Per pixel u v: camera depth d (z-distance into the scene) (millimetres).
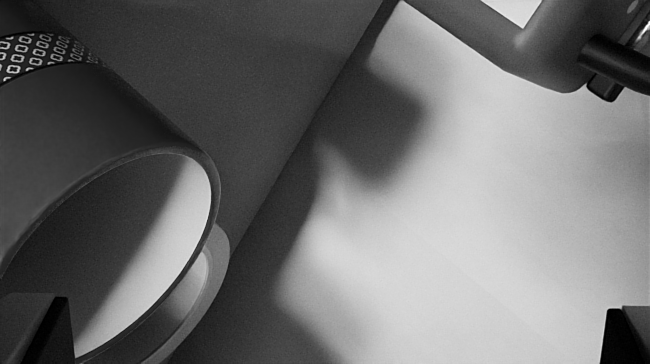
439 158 510
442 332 511
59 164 249
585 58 344
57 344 138
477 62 499
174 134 272
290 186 556
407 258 520
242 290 573
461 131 504
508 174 492
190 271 466
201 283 463
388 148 525
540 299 484
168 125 276
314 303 549
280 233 560
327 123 544
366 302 533
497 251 495
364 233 533
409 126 519
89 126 258
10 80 265
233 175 495
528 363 488
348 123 537
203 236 309
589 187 472
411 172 519
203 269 458
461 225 505
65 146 253
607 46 341
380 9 527
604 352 142
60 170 248
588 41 343
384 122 526
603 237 469
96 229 326
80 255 324
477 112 500
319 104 514
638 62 336
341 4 471
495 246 496
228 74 440
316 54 482
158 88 410
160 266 316
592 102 471
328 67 498
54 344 137
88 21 358
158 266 316
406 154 520
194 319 475
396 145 523
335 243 542
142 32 382
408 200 520
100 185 329
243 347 573
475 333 502
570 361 477
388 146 525
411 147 518
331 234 543
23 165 250
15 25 283
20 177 249
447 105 508
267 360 565
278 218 560
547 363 483
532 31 324
